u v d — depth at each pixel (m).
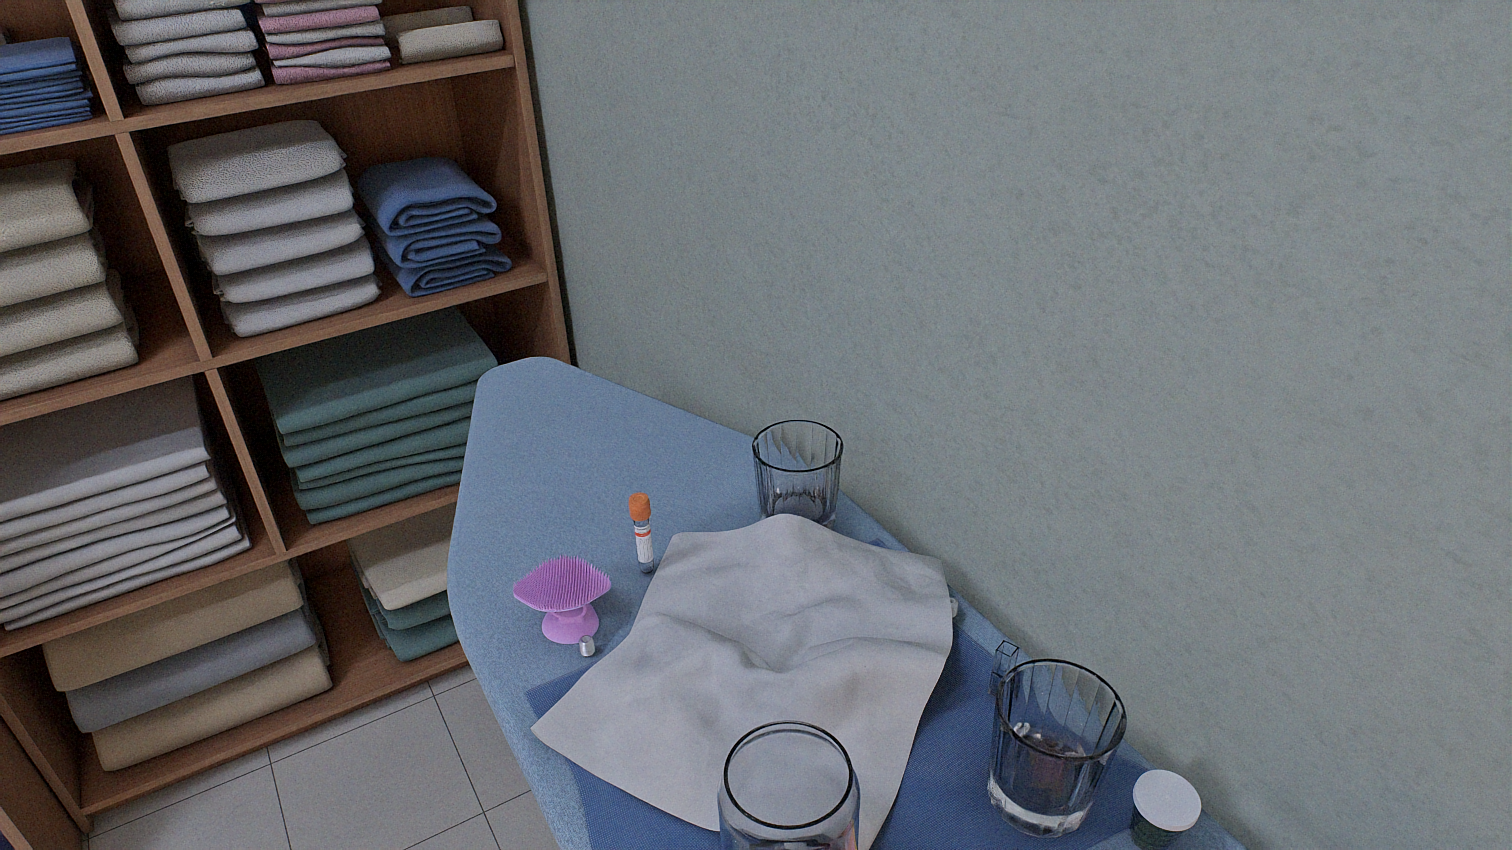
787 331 1.012
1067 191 0.628
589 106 1.290
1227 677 0.637
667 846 0.618
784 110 0.886
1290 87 0.480
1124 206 0.592
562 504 0.915
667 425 1.022
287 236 1.398
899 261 0.808
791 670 0.670
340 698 1.788
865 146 0.798
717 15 0.935
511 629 0.781
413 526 1.889
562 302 1.672
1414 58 0.426
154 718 1.654
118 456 1.445
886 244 0.816
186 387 1.614
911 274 0.799
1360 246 0.474
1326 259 0.492
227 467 1.729
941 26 0.679
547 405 1.060
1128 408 0.640
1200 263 0.558
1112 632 0.722
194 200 1.300
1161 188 0.565
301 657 1.760
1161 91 0.544
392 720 1.814
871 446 0.938
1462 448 0.461
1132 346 0.621
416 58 1.358
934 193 0.742
